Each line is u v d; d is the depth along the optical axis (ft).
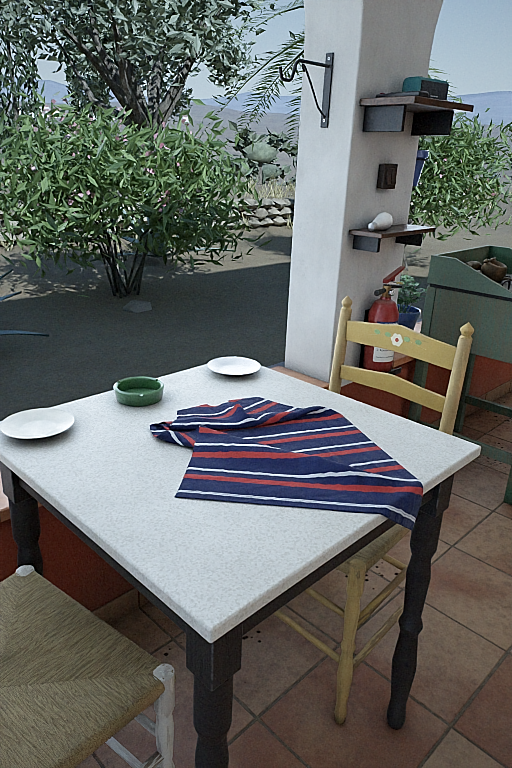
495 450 7.568
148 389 4.358
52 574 4.821
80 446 3.540
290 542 2.729
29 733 2.865
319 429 3.852
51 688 3.108
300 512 2.961
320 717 4.626
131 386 4.360
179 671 4.978
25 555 3.983
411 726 4.589
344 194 6.146
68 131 15.560
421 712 4.706
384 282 6.739
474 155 21.236
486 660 5.216
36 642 3.379
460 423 9.479
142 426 3.825
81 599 5.120
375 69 5.895
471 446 3.721
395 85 6.194
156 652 5.155
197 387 4.496
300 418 4.001
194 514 2.913
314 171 6.351
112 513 2.899
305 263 6.733
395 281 7.304
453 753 4.404
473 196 22.494
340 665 4.394
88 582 5.121
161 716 3.234
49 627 3.482
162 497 3.047
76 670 3.211
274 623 5.514
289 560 2.608
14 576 3.857
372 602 4.526
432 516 3.797
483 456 8.795
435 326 7.739
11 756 2.752
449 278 7.435
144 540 2.707
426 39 6.345
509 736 4.554
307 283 6.780
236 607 2.329
